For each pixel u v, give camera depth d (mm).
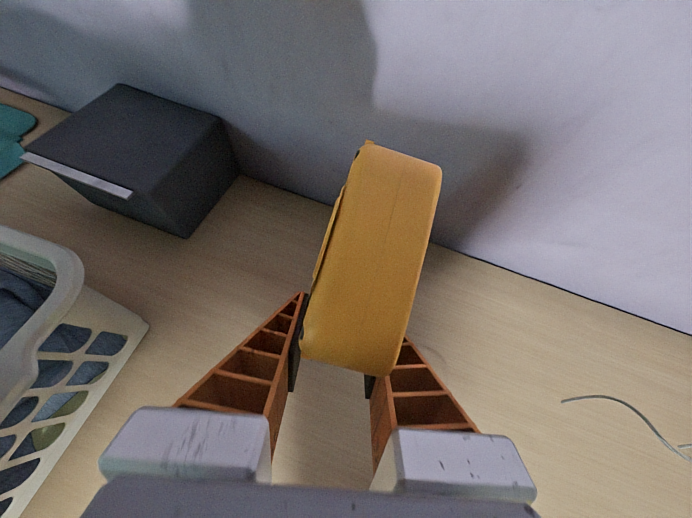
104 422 192
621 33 117
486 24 130
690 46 113
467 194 224
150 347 218
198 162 240
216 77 213
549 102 148
